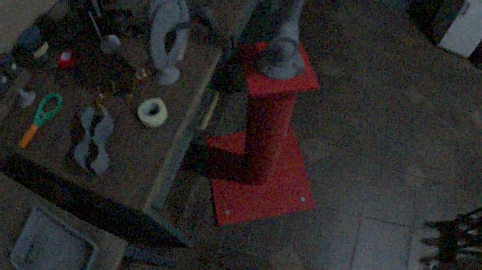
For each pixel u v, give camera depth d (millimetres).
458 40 1694
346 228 1207
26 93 555
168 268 1100
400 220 1222
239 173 1314
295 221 1223
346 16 1956
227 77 1427
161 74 592
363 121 1493
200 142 1401
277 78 661
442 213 1233
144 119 525
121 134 529
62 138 520
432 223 1209
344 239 1182
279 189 1281
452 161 1384
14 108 554
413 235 1183
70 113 550
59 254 542
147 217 621
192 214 1224
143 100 570
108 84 581
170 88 586
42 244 548
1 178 623
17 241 514
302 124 1470
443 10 1752
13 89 550
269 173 1184
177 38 459
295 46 569
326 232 1199
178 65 619
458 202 1261
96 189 472
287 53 574
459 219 1104
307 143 1416
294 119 1483
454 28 1631
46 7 665
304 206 1244
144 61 624
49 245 549
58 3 680
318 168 1351
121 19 645
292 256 1145
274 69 658
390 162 1375
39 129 528
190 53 638
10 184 618
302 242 1176
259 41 1480
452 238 1148
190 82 595
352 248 1161
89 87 585
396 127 1482
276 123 815
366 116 1513
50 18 672
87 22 576
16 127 528
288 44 560
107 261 550
